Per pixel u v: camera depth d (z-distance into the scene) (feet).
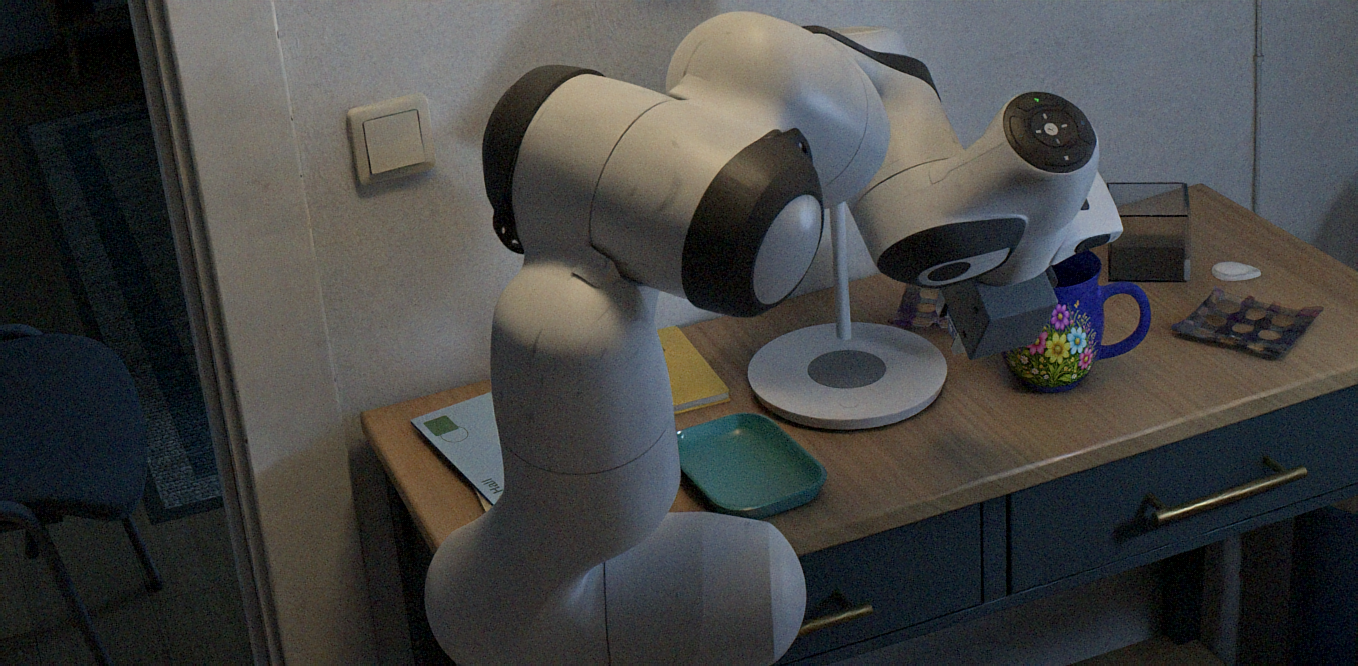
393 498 6.700
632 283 3.948
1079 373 5.882
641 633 4.241
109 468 8.859
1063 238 4.874
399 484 6.273
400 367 6.746
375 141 6.454
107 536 11.050
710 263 3.671
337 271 6.605
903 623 5.806
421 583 6.767
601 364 3.799
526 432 3.939
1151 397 5.815
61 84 18.051
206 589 10.396
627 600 4.251
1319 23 6.923
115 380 9.649
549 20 6.457
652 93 3.942
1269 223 6.604
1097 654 7.626
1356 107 7.056
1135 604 7.581
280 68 6.314
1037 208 4.648
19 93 18.037
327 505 6.805
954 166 4.673
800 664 5.797
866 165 4.159
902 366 6.182
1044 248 4.855
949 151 4.751
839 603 5.684
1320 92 7.011
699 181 3.710
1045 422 5.820
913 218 4.679
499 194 4.036
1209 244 6.564
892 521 5.613
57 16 17.672
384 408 6.703
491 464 6.182
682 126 3.808
